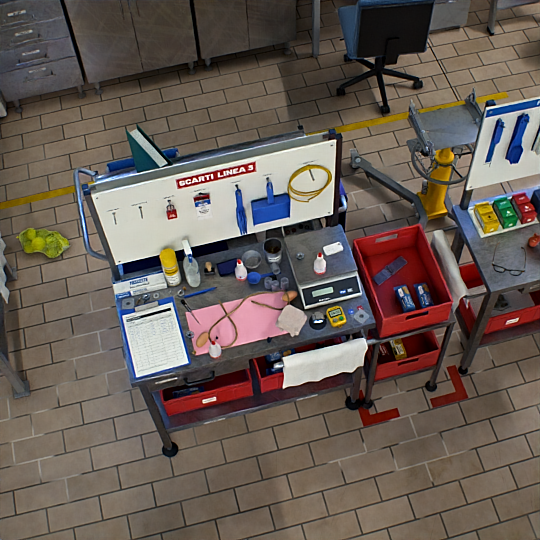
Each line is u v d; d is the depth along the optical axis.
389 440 4.003
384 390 4.142
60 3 4.543
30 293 4.493
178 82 5.290
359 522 3.797
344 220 3.976
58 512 3.854
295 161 3.108
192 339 3.310
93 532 3.801
